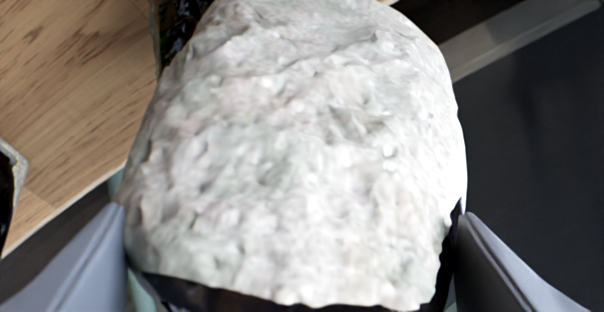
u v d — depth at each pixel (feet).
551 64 4.391
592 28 4.435
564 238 3.938
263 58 0.424
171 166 0.330
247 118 0.362
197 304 0.286
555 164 4.121
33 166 0.950
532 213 4.032
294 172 0.336
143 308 2.014
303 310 0.294
